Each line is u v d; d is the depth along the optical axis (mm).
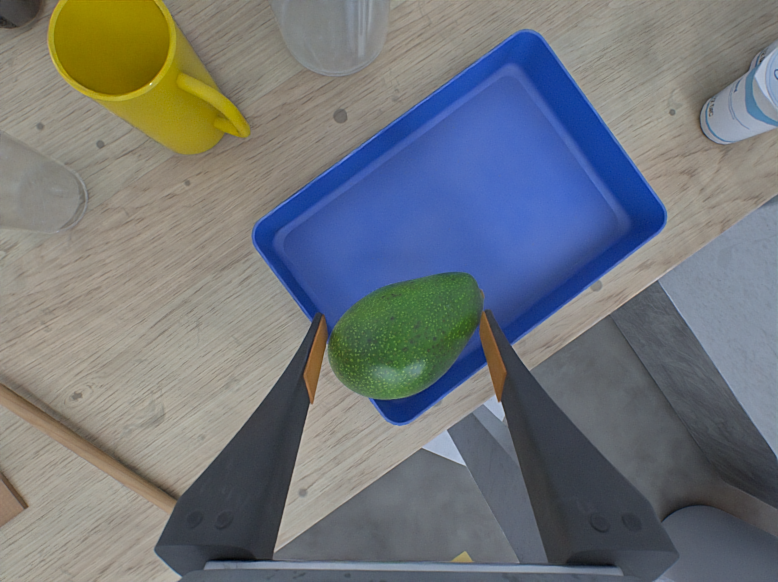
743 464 1091
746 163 342
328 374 327
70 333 319
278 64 326
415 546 1234
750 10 342
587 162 331
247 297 325
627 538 86
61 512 319
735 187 342
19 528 318
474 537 1242
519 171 331
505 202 331
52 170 318
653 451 1265
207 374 324
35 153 318
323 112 327
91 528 320
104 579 320
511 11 334
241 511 95
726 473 1201
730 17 341
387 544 1230
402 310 160
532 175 332
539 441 109
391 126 291
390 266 327
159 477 322
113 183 320
